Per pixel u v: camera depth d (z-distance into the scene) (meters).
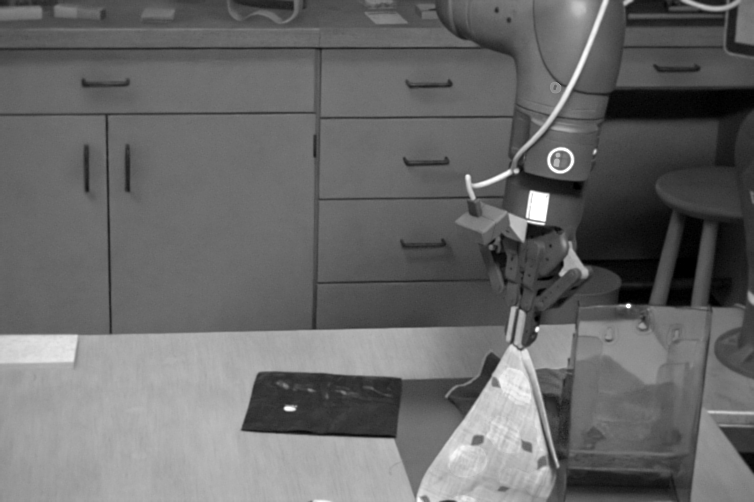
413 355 2.288
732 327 2.666
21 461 1.983
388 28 4.007
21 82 3.973
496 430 1.854
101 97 4.005
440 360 2.275
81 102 4.003
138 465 1.982
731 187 3.901
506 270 1.820
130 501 1.903
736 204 3.785
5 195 4.046
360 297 4.224
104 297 4.147
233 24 4.002
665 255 4.001
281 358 2.268
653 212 4.908
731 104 4.727
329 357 2.275
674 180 3.931
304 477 1.965
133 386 2.177
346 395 2.156
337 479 1.963
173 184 4.086
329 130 4.092
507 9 1.760
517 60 1.765
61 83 3.985
